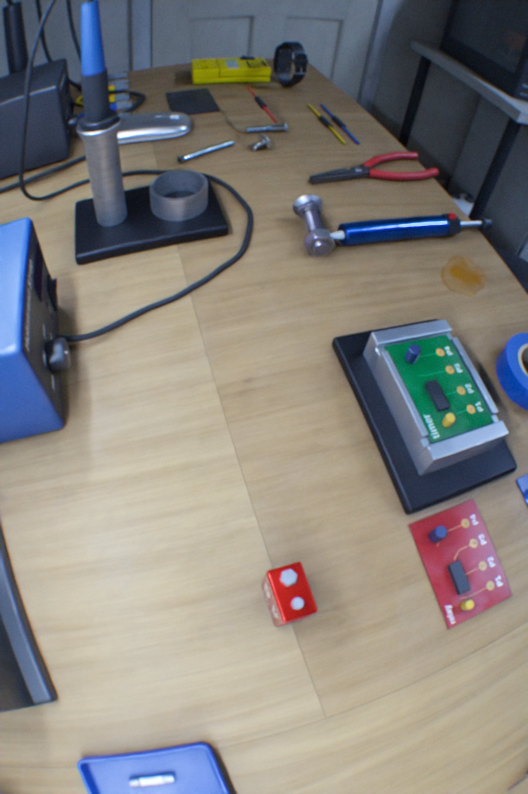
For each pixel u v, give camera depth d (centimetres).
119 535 24.9
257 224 39.1
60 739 18.1
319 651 22.8
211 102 52.0
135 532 25.2
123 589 23.4
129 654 21.6
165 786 17.5
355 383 30.5
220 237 37.8
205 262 36.1
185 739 19.4
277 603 19.9
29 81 23.4
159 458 27.6
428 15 110.0
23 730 17.9
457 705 21.3
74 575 23.4
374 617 24.0
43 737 18.0
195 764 18.5
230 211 39.8
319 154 46.7
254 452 28.4
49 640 21.2
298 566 20.9
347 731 20.4
